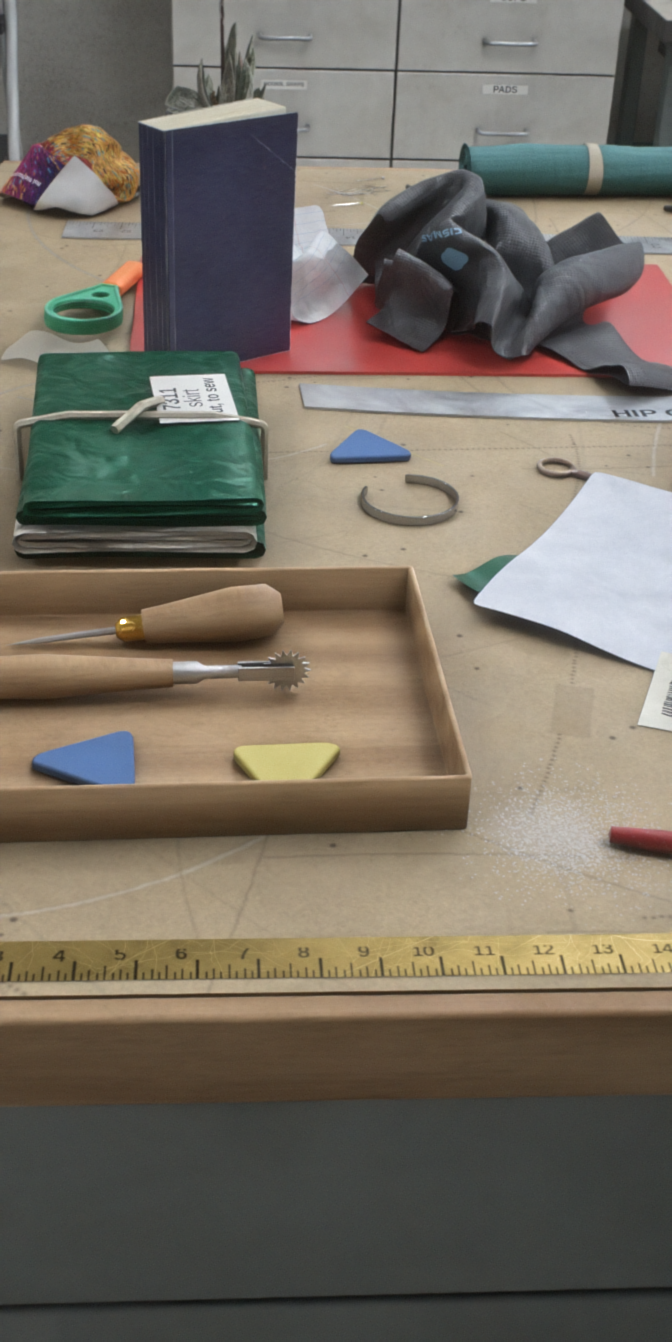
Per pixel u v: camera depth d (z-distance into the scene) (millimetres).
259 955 683
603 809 777
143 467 973
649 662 886
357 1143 704
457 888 724
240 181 1151
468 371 1226
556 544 998
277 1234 733
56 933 690
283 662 837
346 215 1551
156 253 1148
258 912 706
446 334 1289
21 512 945
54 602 900
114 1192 712
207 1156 703
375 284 1333
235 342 1214
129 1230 726
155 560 968
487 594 924
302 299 1303
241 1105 688
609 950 693
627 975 681
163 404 1049
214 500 944
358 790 742
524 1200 730
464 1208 731
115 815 737
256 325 1218
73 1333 762
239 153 1140
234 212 1160
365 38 3257
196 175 1127
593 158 1600
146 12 3660
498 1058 673
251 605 868
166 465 976
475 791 785
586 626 904
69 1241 728
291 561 972
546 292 1242
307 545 990
